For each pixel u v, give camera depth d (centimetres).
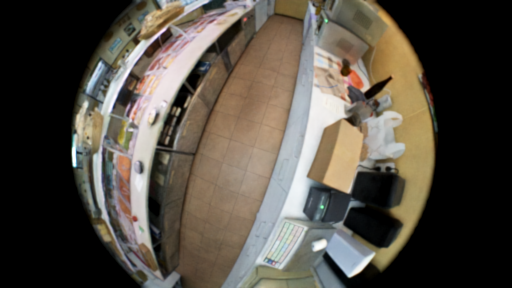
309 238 34.7
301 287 19.0
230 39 115.4
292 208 48.1
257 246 62.1
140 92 84.8
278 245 39.8
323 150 45.3
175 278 69.1
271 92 156.9
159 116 67.8
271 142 144.6
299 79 126.8
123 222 54.0
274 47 175.5
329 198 37.1
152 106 70.0
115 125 166.4
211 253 115.9
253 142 145.3
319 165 43.0
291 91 156.4
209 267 107.5
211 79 115.7
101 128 29.3
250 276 35.3
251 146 144.5
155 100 70.9
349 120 43.8
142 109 78.1
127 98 158.7
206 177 139.2
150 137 65.2
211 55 102.7
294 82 159.2
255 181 137.0
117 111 175.4
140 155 63.1
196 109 110.7
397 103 29.7
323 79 59.6
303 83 98.7
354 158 35.5
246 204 132.1
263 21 175.8
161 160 90.0
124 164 70.1
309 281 22.8
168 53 92.7
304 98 83.5
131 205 54.8
